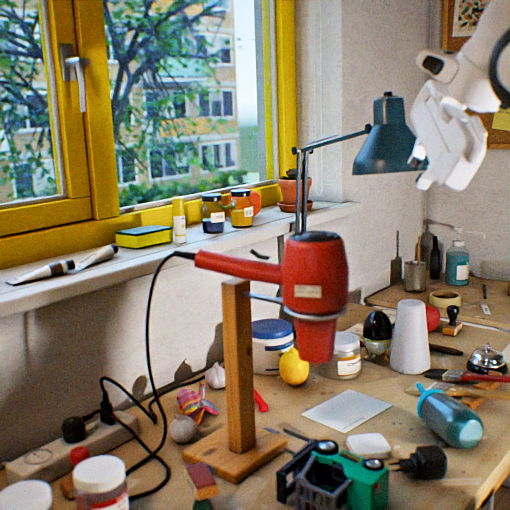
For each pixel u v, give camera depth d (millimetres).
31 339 1110
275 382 1374
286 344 1406
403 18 1984
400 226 2142
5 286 1095
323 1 1746
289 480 1019
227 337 1028
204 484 892
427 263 2309
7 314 1020
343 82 1768
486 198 2129
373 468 931
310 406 1261
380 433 1151
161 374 1364
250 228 1516
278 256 1635
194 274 1405
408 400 1271
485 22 839
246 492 992
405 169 1122
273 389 1341
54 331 1145
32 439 1137
